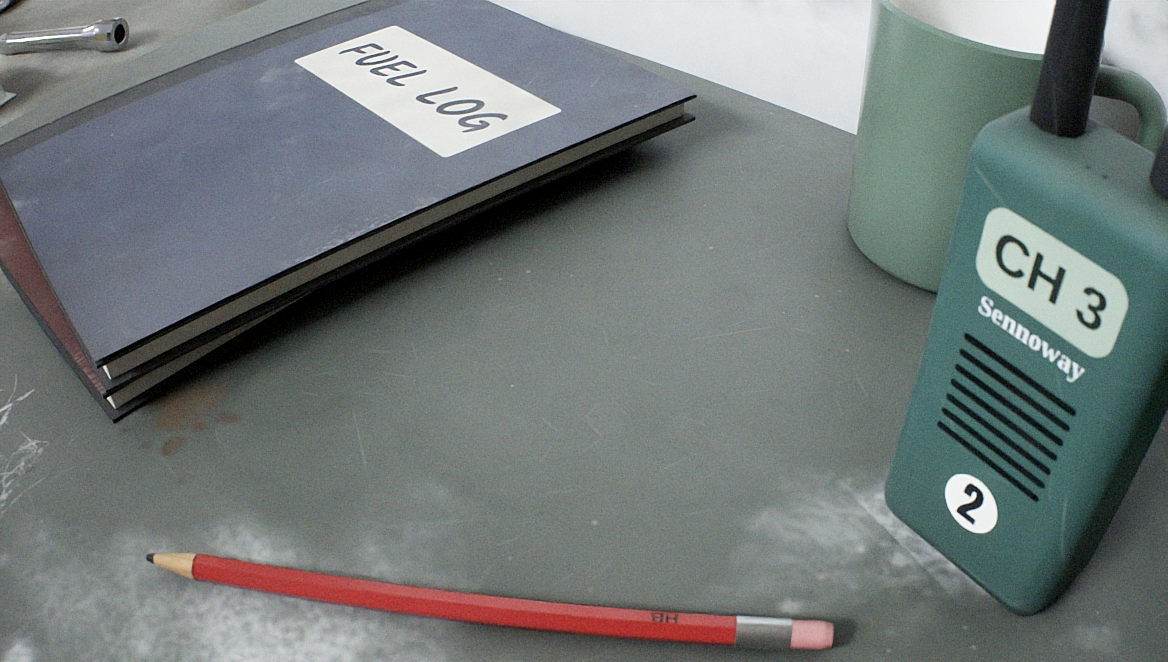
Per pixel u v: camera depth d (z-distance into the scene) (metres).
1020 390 0.203
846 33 0.429
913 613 0.237
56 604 0.231
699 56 0.490
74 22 0.655
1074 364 0.188
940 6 0.341
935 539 0.245
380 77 0.412
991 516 0.224
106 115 0.396
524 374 0.305
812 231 0.366
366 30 0.453
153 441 0.280
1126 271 0.170
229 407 0.292
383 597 0.233
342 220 0.326
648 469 0.276
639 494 0.269
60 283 0.300
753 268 0.348
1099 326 0.179
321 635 0.231
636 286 0.339
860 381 0.304
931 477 0.238
